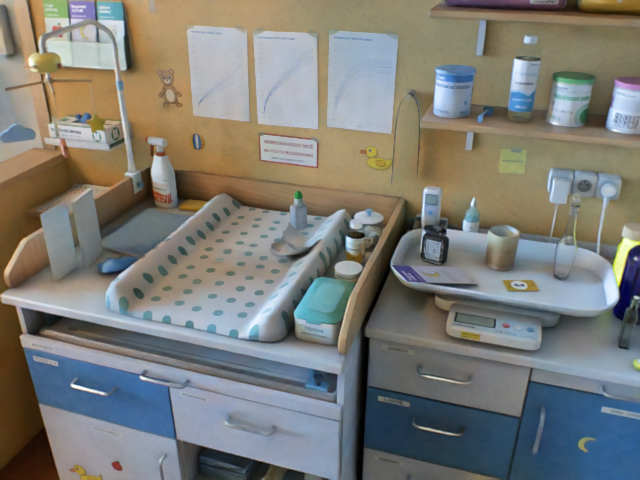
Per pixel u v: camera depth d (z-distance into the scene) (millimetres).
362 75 1831
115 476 1865
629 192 1742
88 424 1790
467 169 1860
